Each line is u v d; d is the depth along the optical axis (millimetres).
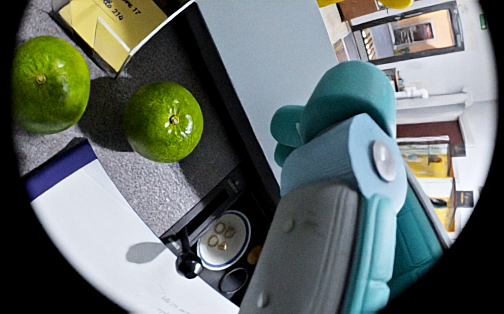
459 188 1727
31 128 88
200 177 236
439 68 3092
